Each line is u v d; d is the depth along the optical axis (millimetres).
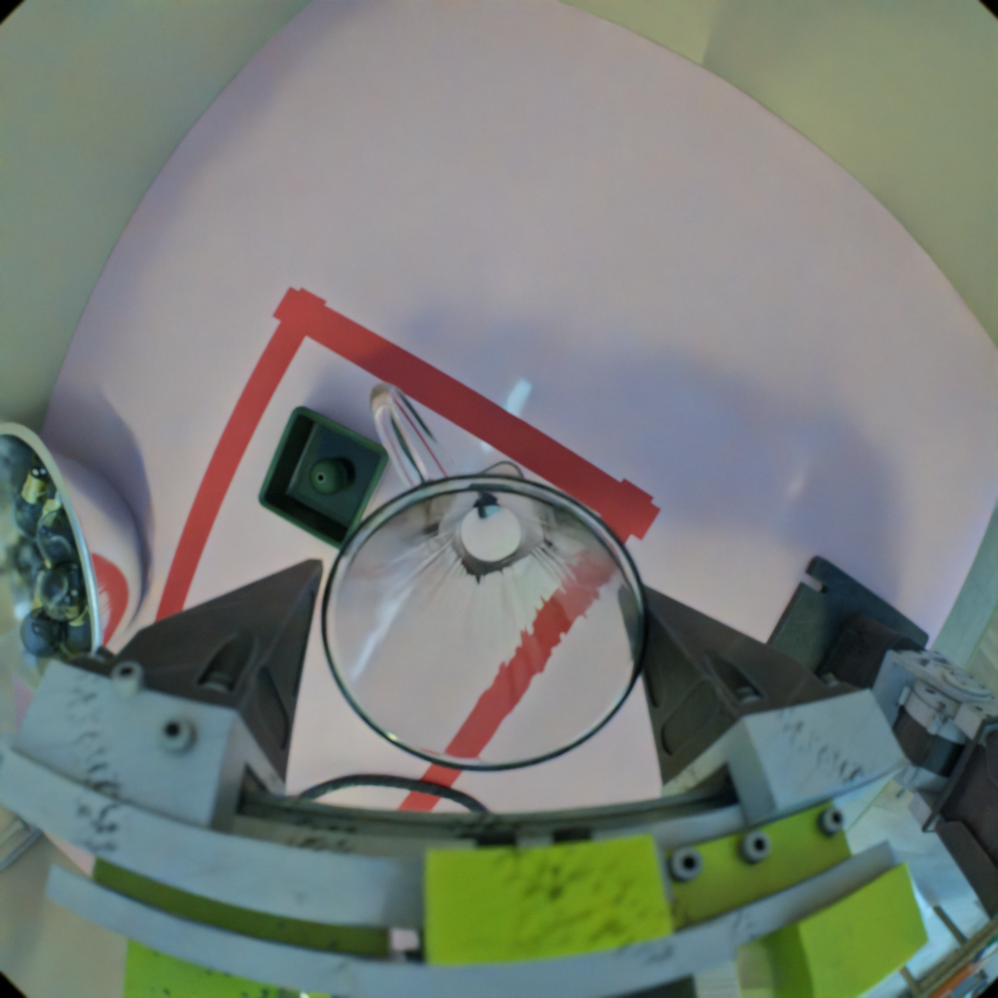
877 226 287
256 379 311
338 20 267
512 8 267
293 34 269
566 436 315
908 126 184
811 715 74
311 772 350
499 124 286
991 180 156
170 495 322
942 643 1073
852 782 62
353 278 303
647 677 116
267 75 276
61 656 281
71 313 289
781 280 298
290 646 93
